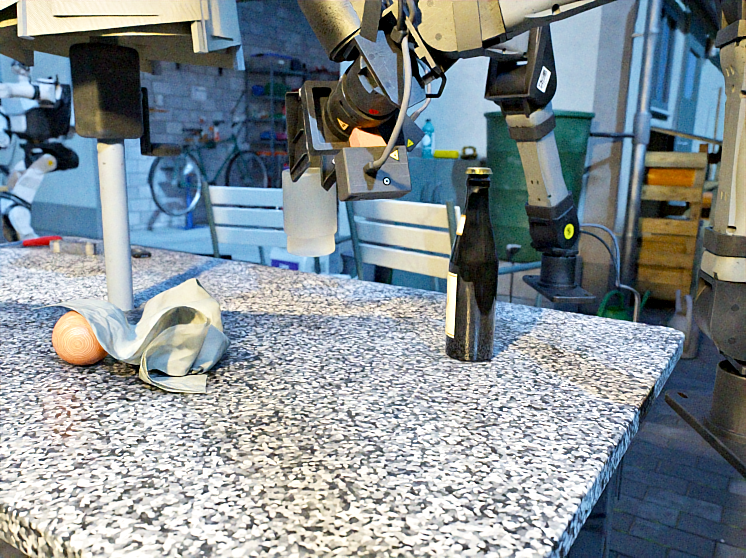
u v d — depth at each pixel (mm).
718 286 537
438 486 494
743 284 533
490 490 489
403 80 567
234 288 1146
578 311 4015
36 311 970
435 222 1783
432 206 1769
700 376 2933
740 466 522
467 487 493
